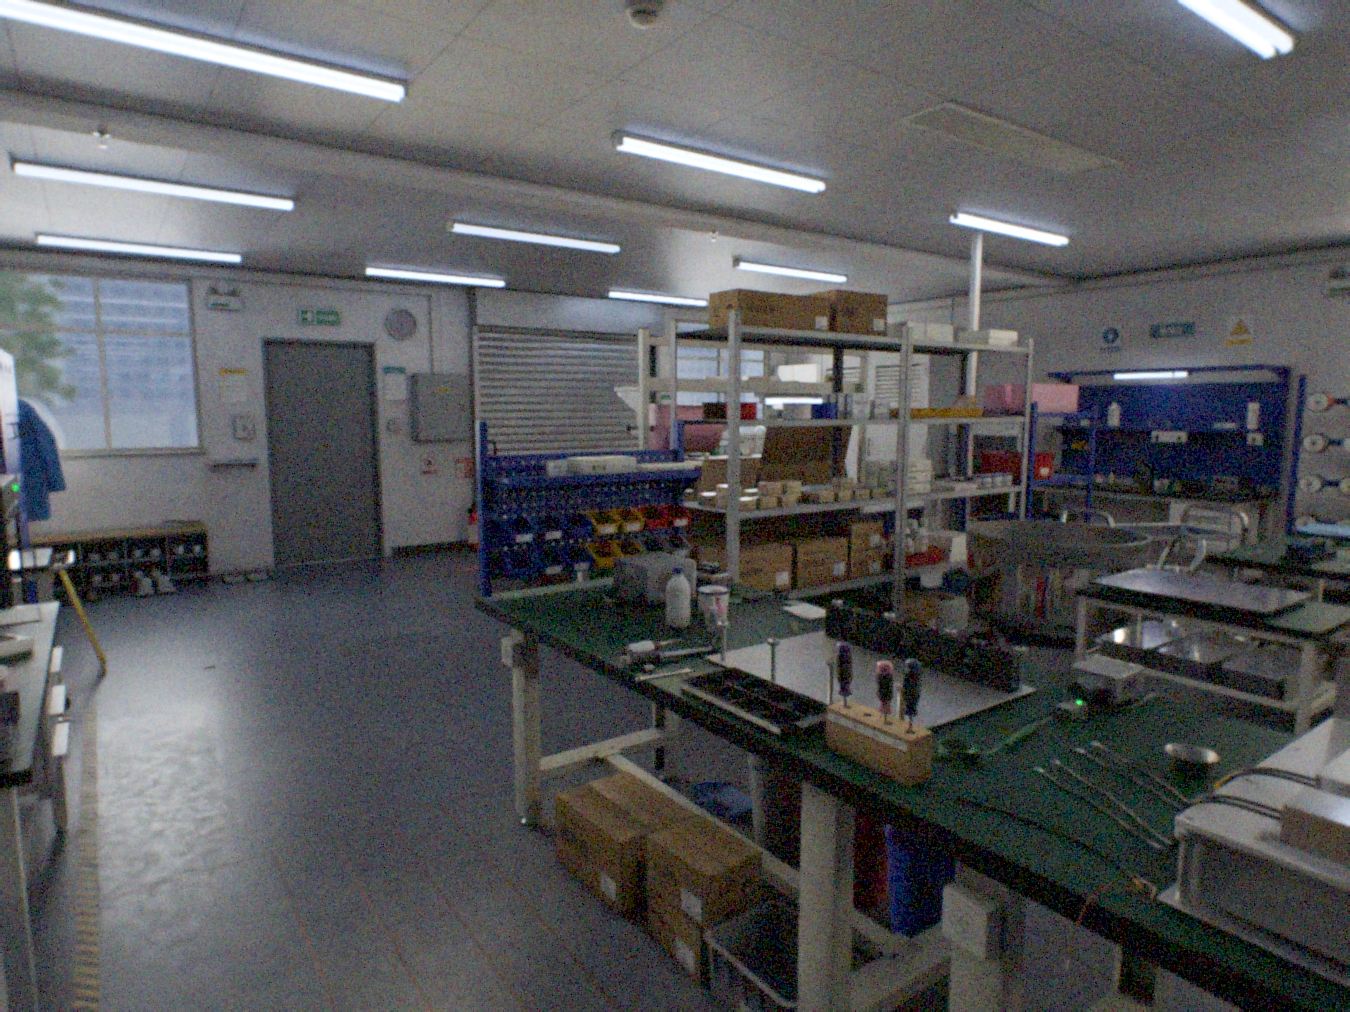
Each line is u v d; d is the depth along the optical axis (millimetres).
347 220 5270
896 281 7775
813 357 10493
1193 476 6905
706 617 2477
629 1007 1990
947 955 1882
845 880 1626
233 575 7131
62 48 2754
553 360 8852
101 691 4207
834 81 3027
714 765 3340
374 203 4832
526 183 4350
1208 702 3901
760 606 2731
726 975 1948
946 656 2001
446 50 2767
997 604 3914
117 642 5088
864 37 2668
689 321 9957
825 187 4317
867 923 2000
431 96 3175
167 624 5513
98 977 2093
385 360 7848
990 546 3922
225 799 3046
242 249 6234
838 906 1622
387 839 2764
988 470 5483
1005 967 1308
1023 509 5148
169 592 6398
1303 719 2659
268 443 7324
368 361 7819
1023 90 3111
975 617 5245
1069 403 5501
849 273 7318
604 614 2624
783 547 4040
